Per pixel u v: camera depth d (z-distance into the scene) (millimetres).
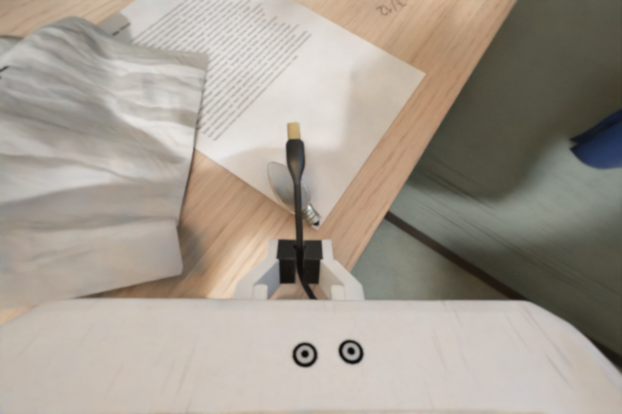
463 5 301
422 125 243
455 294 918
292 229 202
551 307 837
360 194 216
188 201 203
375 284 909
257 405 81
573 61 375
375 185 219
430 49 276
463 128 537
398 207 886
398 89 253
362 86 251
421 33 282
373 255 942
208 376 86
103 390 83
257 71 248
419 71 263
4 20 244
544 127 455
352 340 97
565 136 449
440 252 948
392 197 217
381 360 92
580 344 98
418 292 911
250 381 86
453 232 821
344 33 272
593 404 84
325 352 94
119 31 250
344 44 267
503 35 393
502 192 604
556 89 407
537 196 563
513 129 485
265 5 277
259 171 214
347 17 282
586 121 418
